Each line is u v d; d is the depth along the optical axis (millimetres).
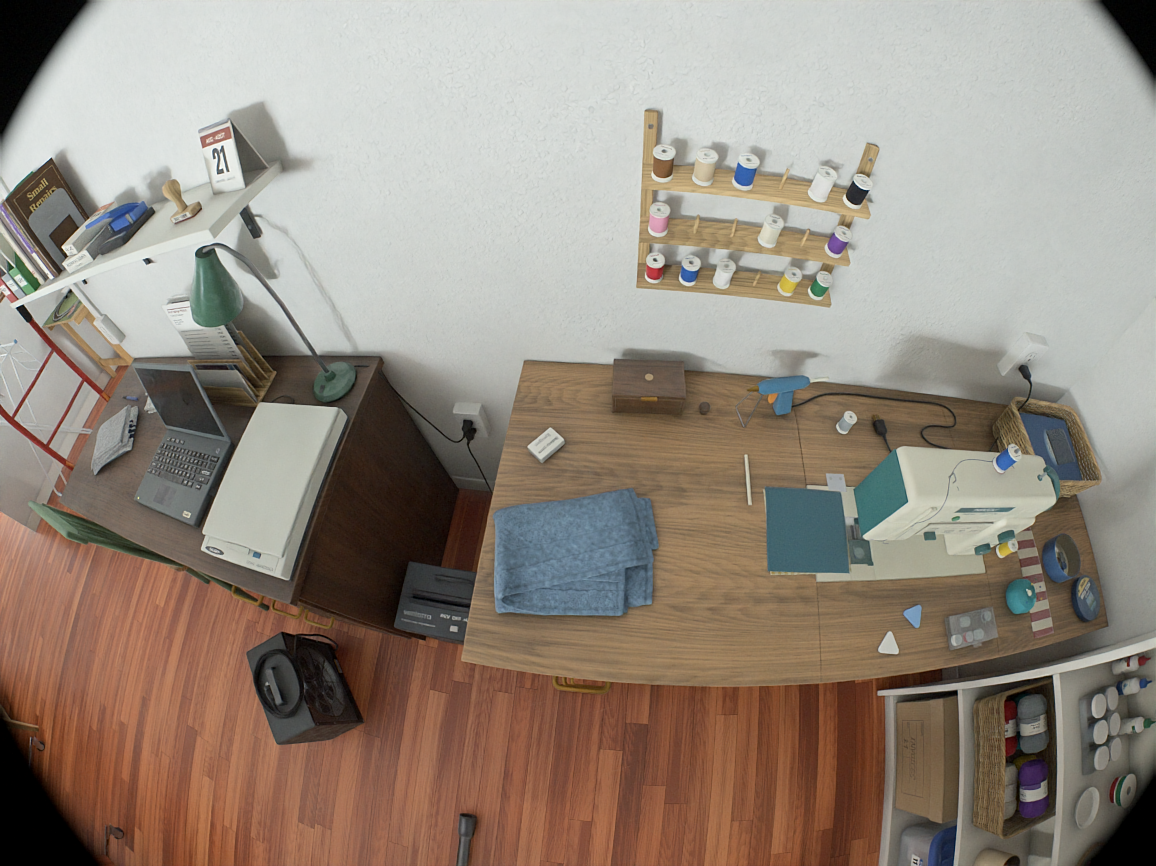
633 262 711
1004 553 642
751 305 757
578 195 613
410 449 1190
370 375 945
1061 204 422
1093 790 319
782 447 816
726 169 548
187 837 771
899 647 596
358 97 474
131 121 414
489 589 689
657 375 842
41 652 1014
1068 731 418
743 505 756
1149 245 382
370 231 683
